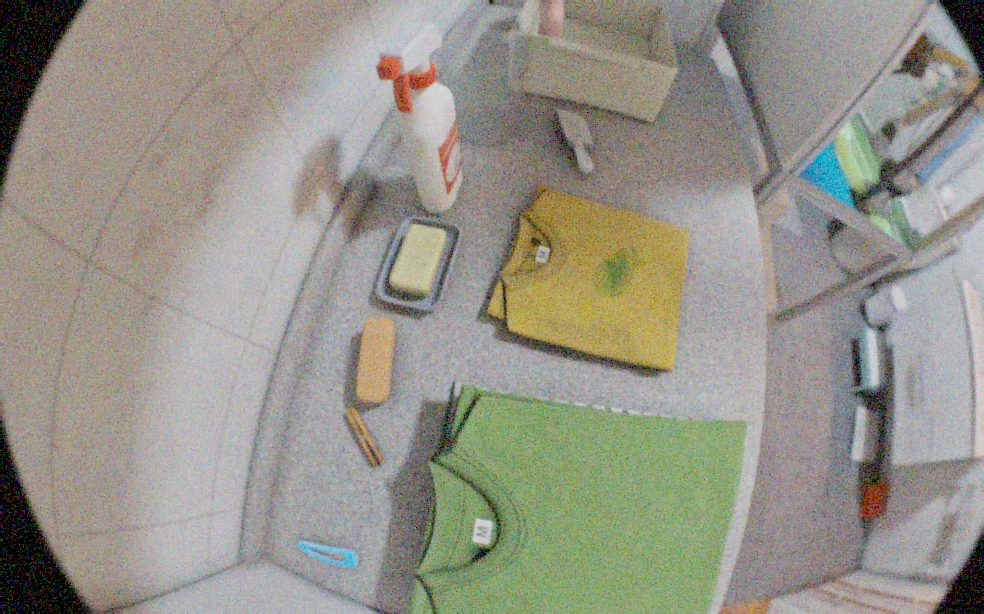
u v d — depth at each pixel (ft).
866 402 4.130
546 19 1.363
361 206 1.484
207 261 0.723
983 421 1.373
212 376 0.798
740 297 1.434
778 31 1.534
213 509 0.761
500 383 1.279
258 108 0.739
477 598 0.828
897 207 1.789
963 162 2.056
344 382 1.250
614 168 1.632
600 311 1.313
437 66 1.795
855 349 4.468
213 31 0.451
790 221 5.240
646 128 1.753
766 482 3.762
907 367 3.015
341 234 1.374
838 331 4.570
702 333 1.370
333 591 0.982
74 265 0.294
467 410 1.046
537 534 0.910
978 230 1.936
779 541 3.426
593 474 0.969
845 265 4.914
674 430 1.014
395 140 1.619
